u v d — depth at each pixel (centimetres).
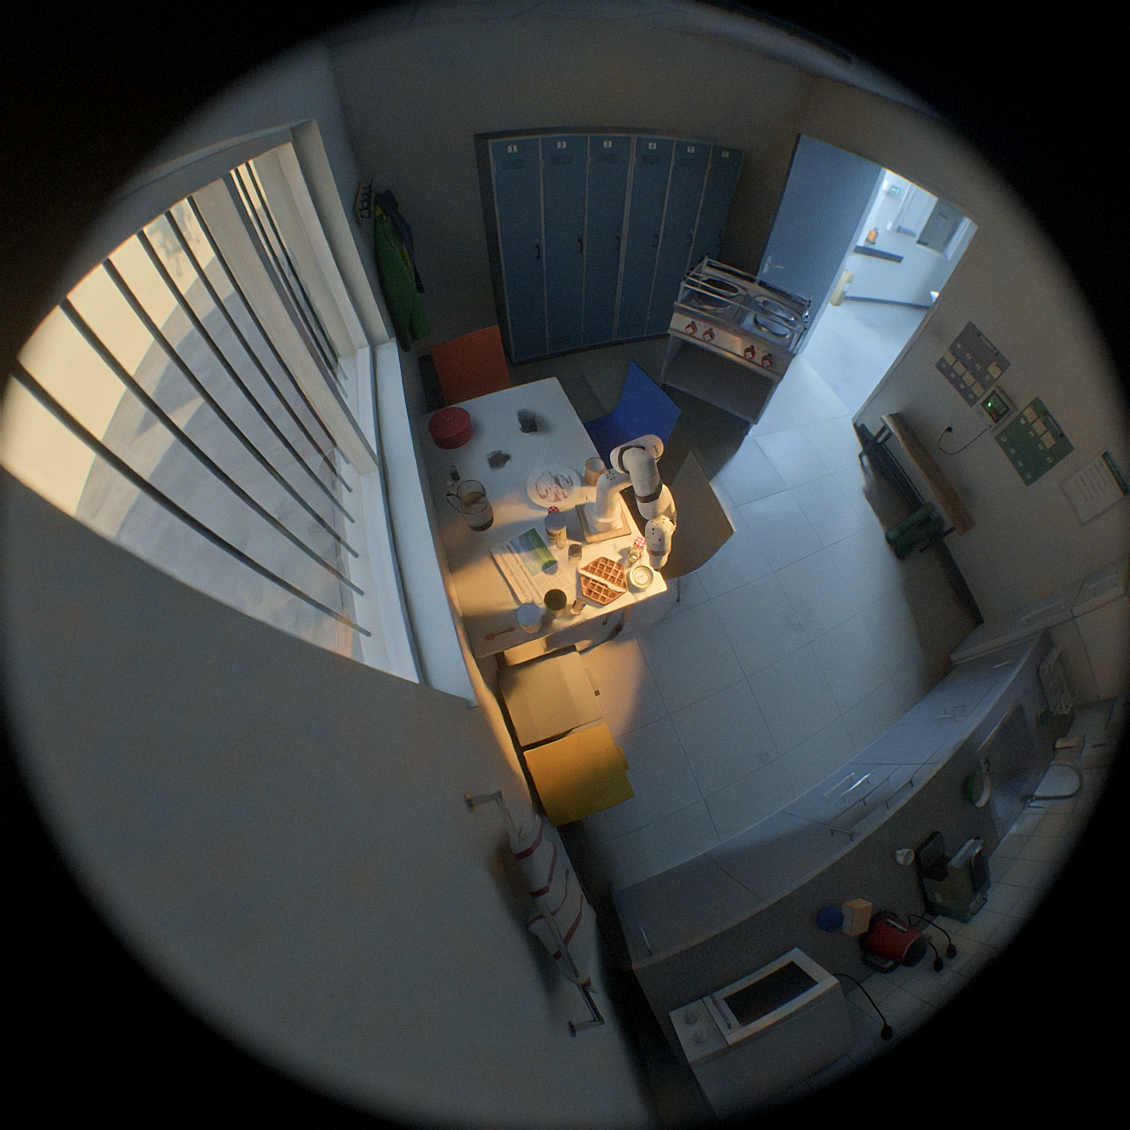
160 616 15.9
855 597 220.0
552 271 229.7
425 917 29.9
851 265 336.8
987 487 178.0
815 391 299.9
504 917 49.7
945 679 177.2
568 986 56.8
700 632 213.0
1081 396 88.0
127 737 10.8
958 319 151.9
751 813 171.3
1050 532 134.1
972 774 92.6
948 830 85.1
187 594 18.9
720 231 225.1
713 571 227.9
